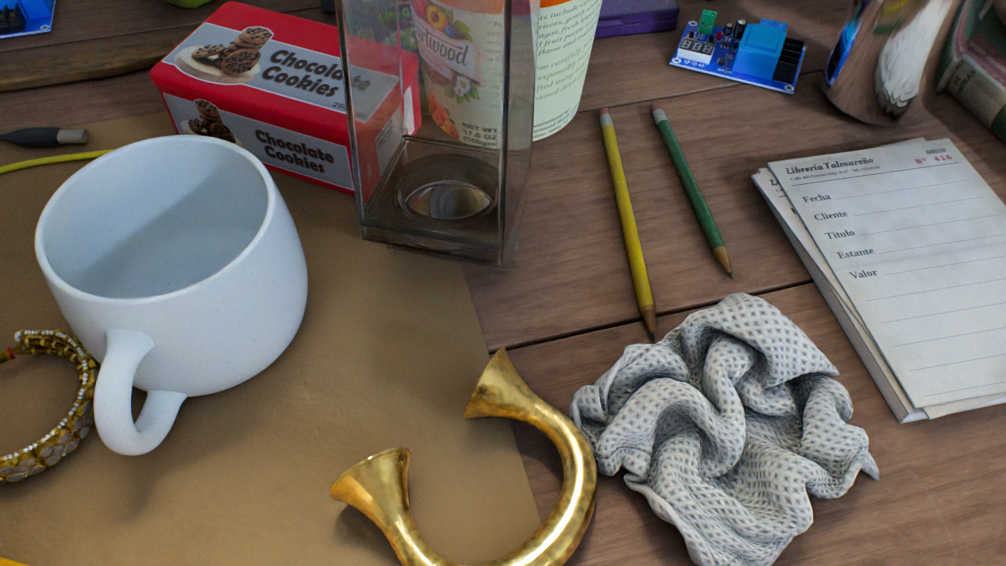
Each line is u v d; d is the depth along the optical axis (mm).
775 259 391
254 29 430
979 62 454
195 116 418
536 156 438
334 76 403
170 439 326
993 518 307
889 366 338
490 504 308
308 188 420
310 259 388
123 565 293
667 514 285
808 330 364
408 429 329
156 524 303
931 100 435
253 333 315
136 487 313
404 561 278
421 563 276
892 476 318
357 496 285
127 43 506
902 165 417
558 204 414
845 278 368
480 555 296
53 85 478
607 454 307
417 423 331
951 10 385
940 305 358
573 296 375
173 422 321
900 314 354
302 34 427
